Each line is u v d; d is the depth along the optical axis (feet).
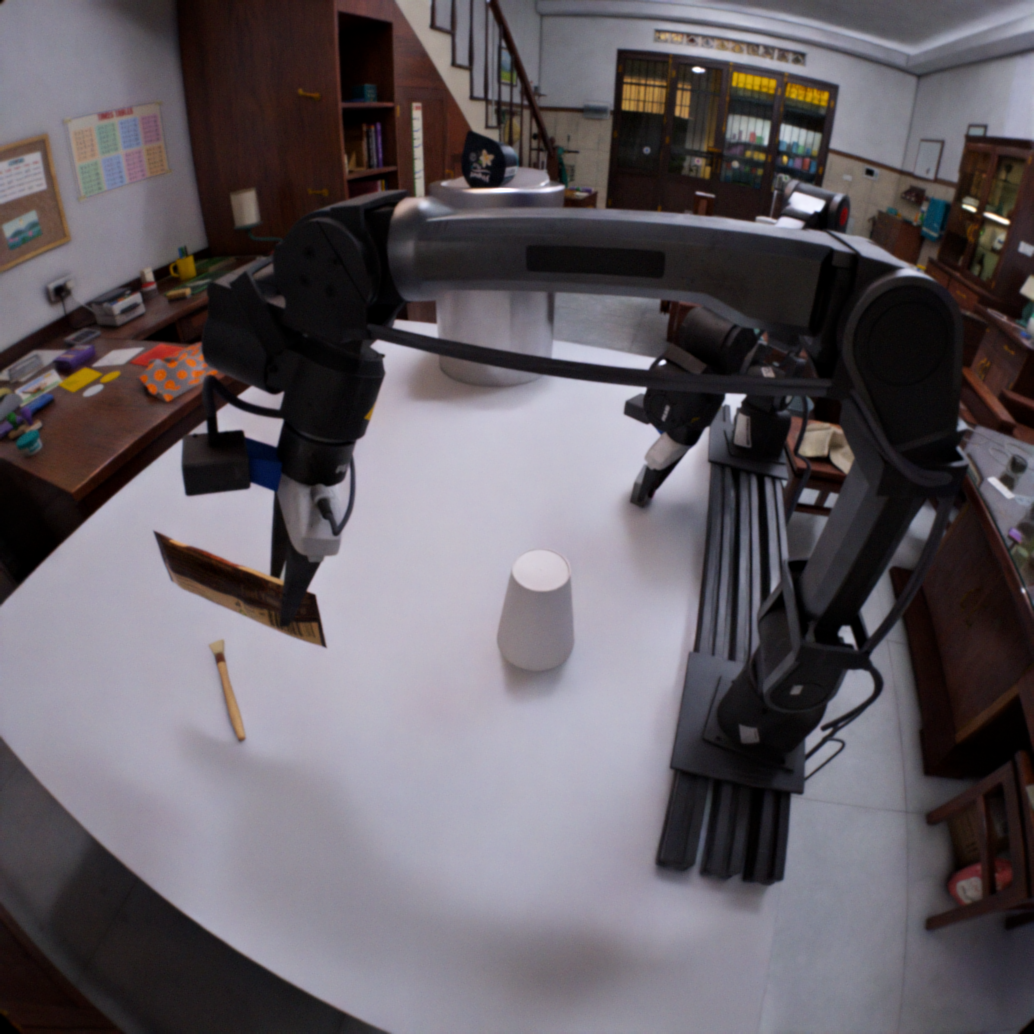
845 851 3.100
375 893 1.200
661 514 2.467
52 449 2.817
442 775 1.501
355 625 1.933
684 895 1.205
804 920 2.735
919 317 0.556
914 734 3.811
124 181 4.930
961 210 9.438
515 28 14.018
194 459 0.886
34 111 3.251
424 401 3.236
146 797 1.309
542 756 1.562
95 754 1.382
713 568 2.067
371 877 1.236
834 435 4.933
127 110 4.436
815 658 1.038
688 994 0.977
